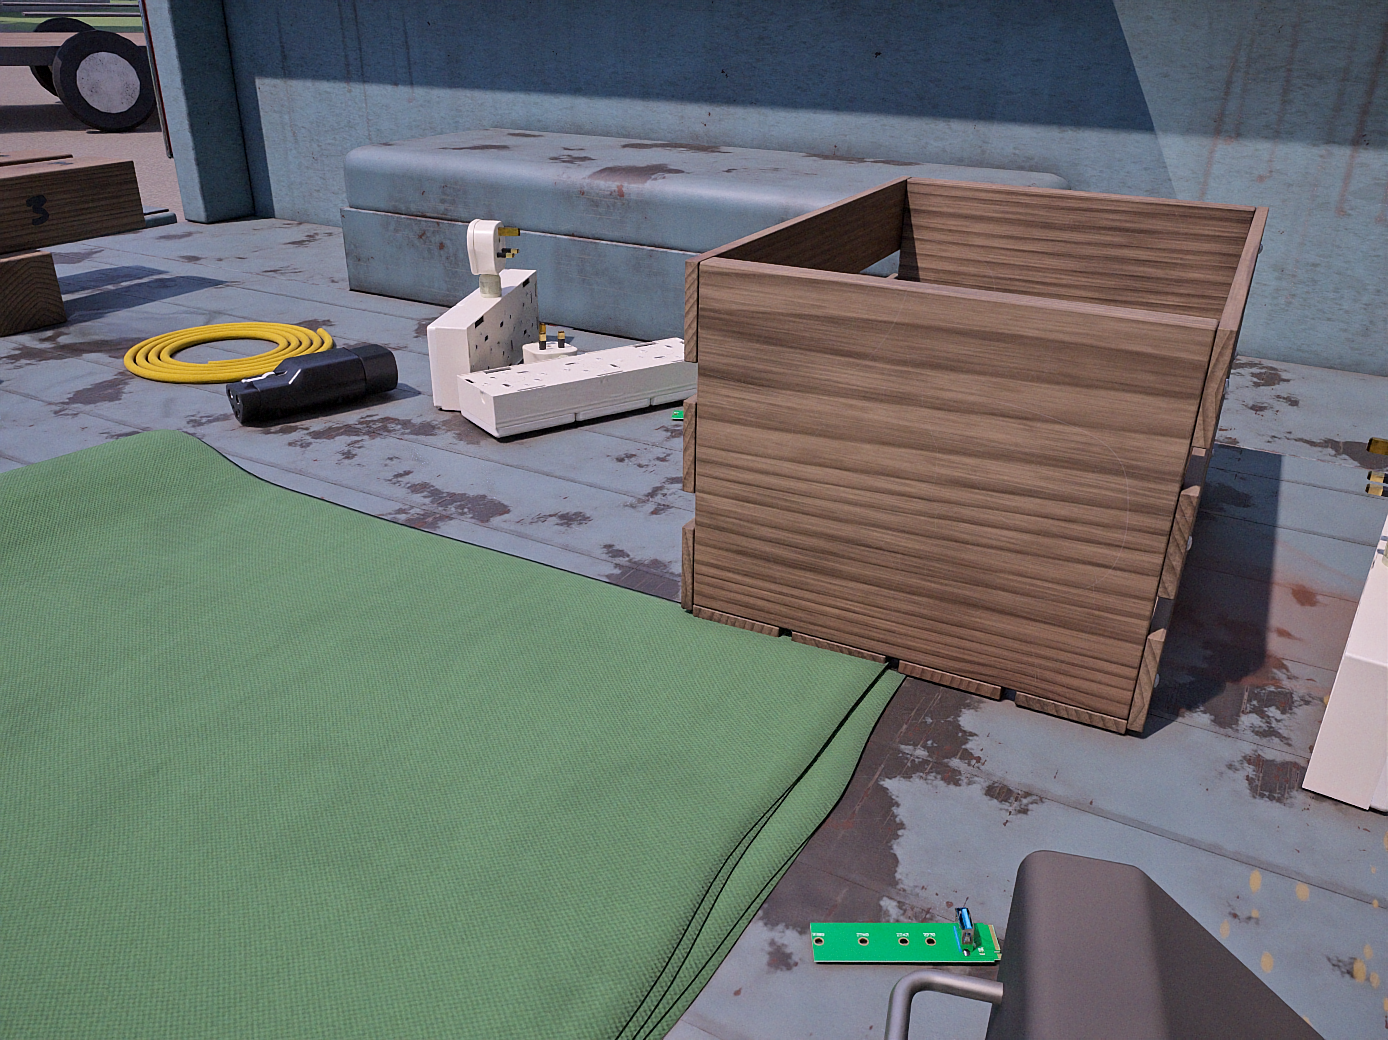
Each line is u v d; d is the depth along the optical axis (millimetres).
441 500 920
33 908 501
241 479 934
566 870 524
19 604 747
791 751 609
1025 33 1315
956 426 609
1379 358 1262
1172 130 1277
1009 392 588
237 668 682
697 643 714
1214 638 735
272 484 935
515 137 1594
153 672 676
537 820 557
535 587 780
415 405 1131
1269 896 523
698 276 648
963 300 581
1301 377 1256
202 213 1984
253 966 473
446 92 1759
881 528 656
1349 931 503
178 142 1945
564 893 511
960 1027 454
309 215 2012
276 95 1940
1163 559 585
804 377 641
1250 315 1311
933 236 974
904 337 603
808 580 694
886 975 478
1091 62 1292
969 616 651
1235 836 560
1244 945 495
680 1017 457
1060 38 1298
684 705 648
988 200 940
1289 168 1234
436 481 956
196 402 1131
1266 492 957
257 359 1233
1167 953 354
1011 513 614
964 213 954
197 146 1938
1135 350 550
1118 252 909
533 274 1292
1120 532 590
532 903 505
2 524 808
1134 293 915
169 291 1548
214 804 567
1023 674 649
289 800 571
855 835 558
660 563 823
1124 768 610
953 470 620
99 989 461
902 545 653
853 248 881
